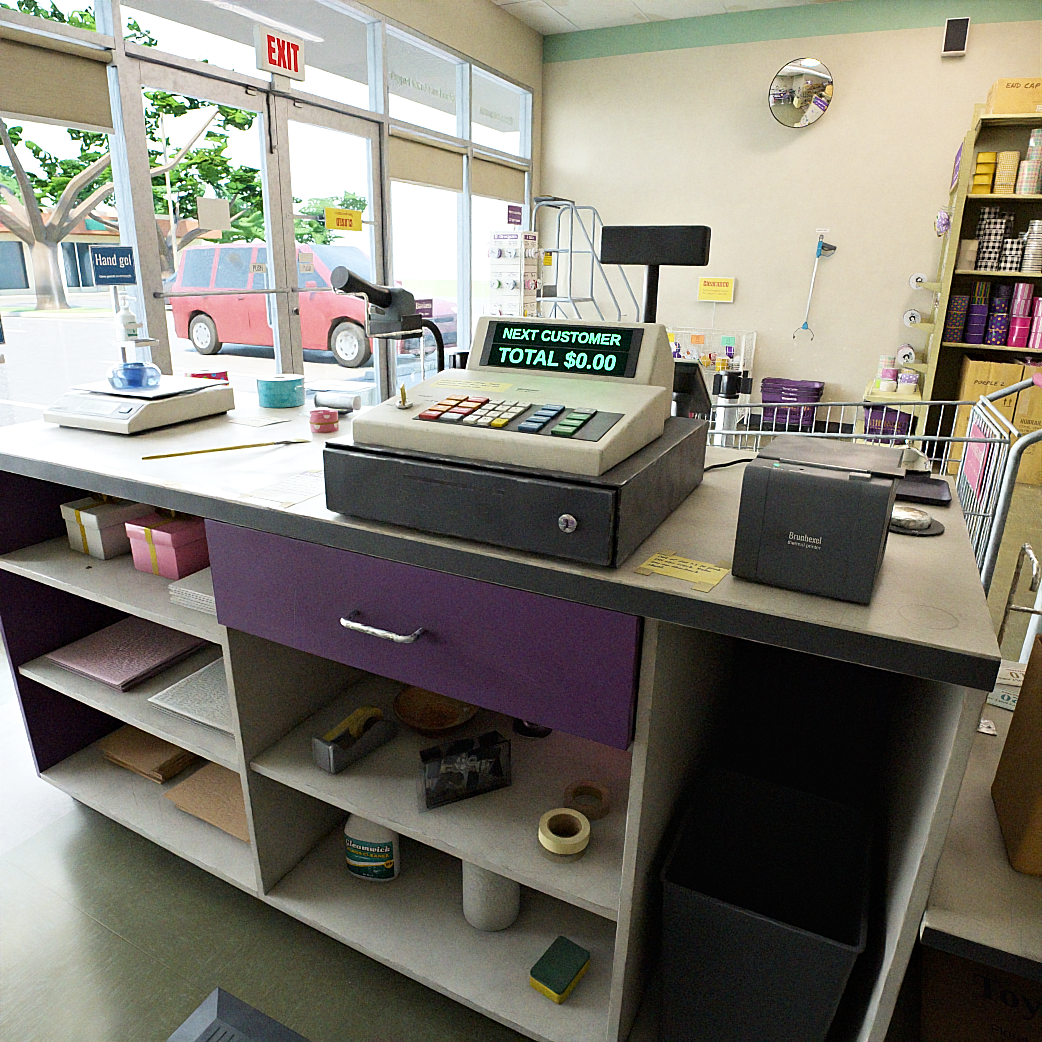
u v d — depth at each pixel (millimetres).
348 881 1385
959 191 4357
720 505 1051
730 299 5998
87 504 1521
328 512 995
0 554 1503
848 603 742
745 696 1479
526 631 871
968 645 658
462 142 5317
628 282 6400
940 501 1059
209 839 1478
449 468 861
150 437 1416
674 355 5972
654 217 6141
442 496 875
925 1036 1044
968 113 4948
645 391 970
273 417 1610
